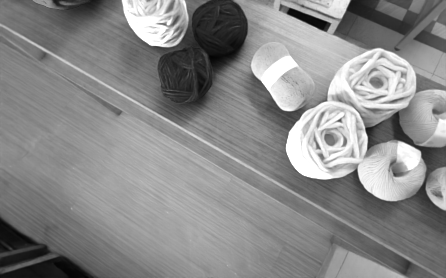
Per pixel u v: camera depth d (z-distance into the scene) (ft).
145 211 5.289
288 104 1.438
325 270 4.840
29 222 5.390
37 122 5.867
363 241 2.771
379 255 2.732
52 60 3.491
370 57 1.332
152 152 5.547
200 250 5.061
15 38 3.095
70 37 1.812
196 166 5.422
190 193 5.310
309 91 1.406
